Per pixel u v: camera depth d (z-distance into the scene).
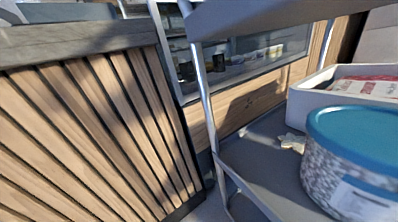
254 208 0.513
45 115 0.273
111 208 0.427
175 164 0.520
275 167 0.308
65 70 0.268
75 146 0.310
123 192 0.417
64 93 0.269
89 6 0.394
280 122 0.462
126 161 0.390
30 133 0.262
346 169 0.159
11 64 0.201
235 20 0.129
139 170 0.424
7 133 0.244
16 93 0.236
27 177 0.279
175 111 0.427
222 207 0.662
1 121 0.235
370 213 0.162
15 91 0.235
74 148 0.319
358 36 1.259
